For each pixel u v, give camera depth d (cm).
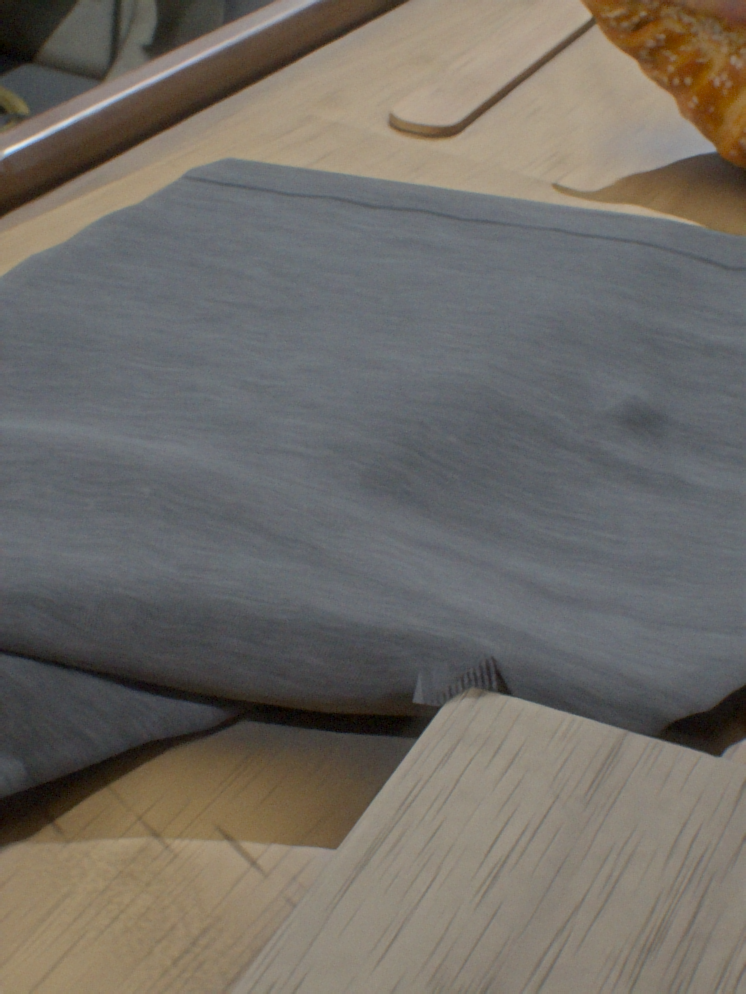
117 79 81.1
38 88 370.0
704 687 52.4
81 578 49.8
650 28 81.0
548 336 66.4
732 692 54.1
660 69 82.3
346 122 84.7
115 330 63.5
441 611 51.6
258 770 49.4
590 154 84.6
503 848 44.8
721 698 52.4
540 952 42.2
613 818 46.1
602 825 45.8
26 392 60.4
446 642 50.0
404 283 68.4
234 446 58.4
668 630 54.6
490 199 75.0
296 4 90.8
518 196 76.7
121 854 46.4
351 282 68.1
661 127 88.0
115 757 49.2
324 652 49.7
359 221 72.2
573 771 47.3
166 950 44.1
